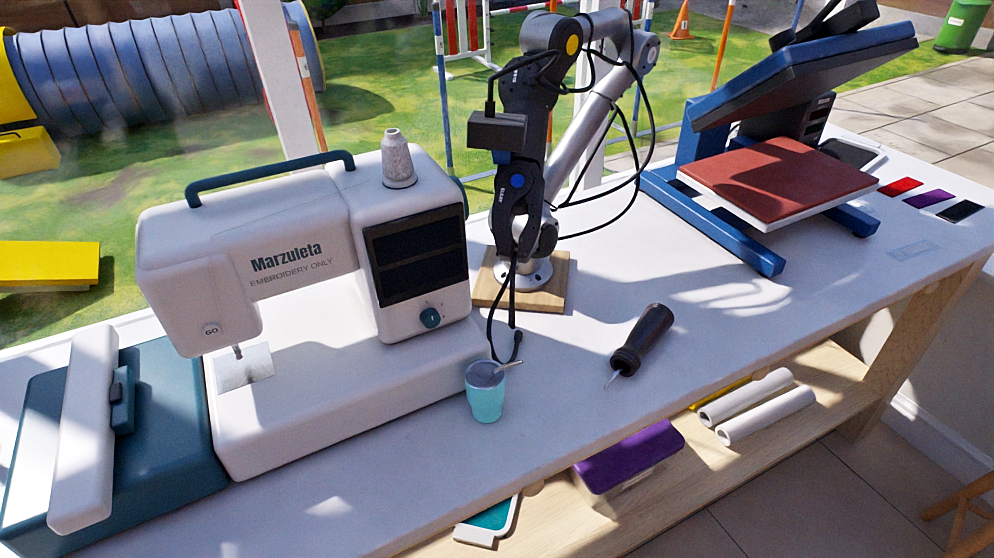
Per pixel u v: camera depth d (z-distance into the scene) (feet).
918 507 4.825
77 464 1.865
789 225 3.636
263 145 10.771
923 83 12.909
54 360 2.775
